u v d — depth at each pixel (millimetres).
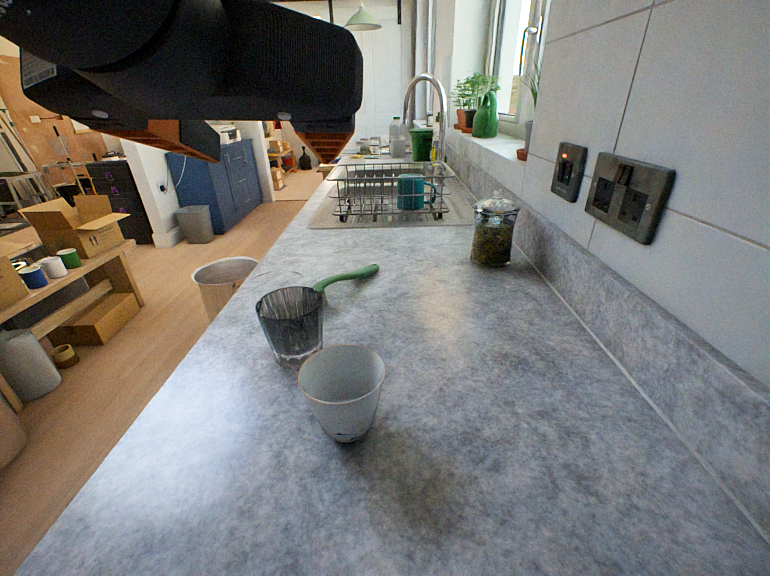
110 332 2112
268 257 810
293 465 346
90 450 1434
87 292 2166
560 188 615
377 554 276
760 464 283
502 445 359
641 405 399
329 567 270
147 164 3137
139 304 2422
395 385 438
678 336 362
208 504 315
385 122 4332
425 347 503
